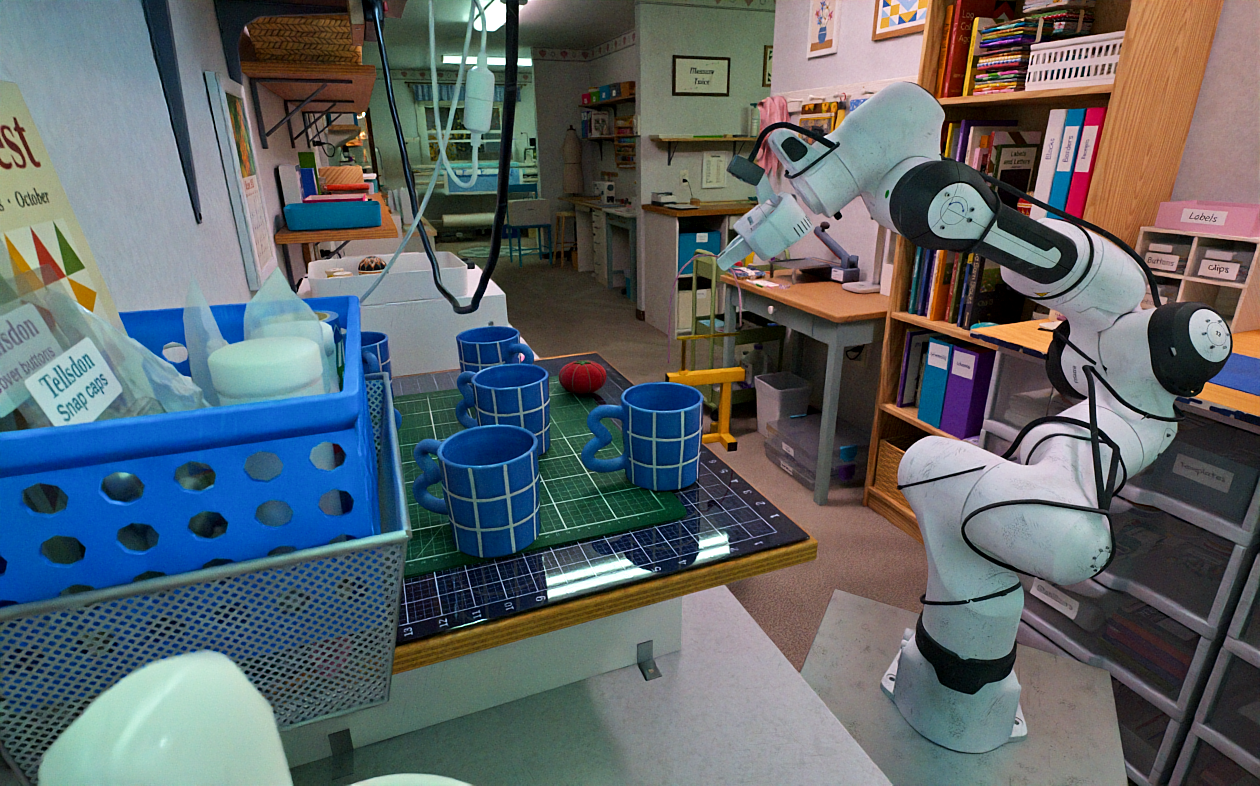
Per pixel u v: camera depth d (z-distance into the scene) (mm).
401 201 5018
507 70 469
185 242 682
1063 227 832
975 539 782
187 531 259
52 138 418
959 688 838
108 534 249
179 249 657
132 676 121
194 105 809
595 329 4983
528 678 738
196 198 727
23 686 249
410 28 6115
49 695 255
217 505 260
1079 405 864
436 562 568
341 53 1264
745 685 759
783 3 3039
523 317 5354
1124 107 1510
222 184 903
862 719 906
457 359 1140
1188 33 1508
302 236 1313
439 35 6518
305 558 264
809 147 803
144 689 118
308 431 263
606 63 7024
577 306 5700
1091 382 840
